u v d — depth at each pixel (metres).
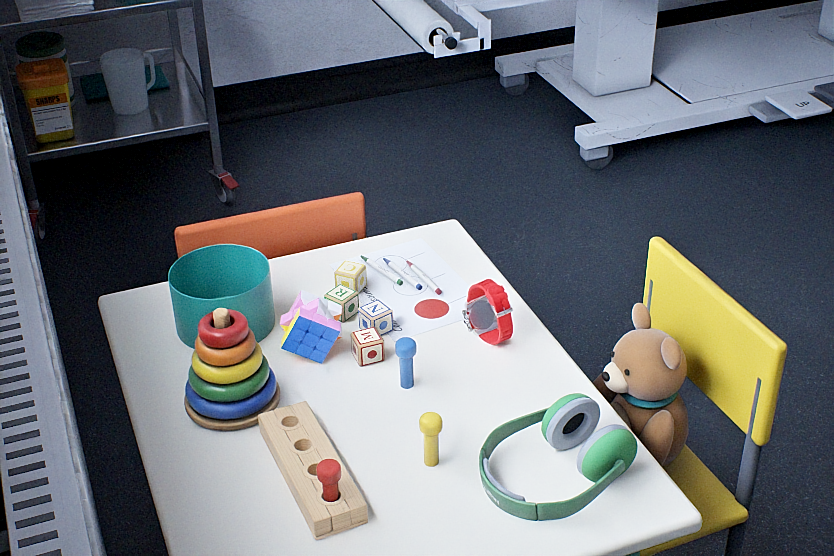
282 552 1.198
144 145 3.081
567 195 2.816
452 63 3.373
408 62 3.310
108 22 2.947
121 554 1.870
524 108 3.227
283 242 1.690
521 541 1.205
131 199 2.839
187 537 1.218
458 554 1.192
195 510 1.251
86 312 2.440
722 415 2.127
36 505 0.868
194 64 3.088
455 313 1.547
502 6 2.647
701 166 2.926
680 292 1.544
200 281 1.559
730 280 2.496
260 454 1.323
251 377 1.352
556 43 3.468
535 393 1.405
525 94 3.304
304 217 1.681
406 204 2.794
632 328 2.357
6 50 2.889
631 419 1.523
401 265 1.648
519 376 1.433
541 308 2.421
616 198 2.799
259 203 2.811
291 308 1.477
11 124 2.518
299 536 1.217
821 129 3.086
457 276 1.622
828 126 3.100
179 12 3.001
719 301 1.465
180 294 1.449
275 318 1.546
